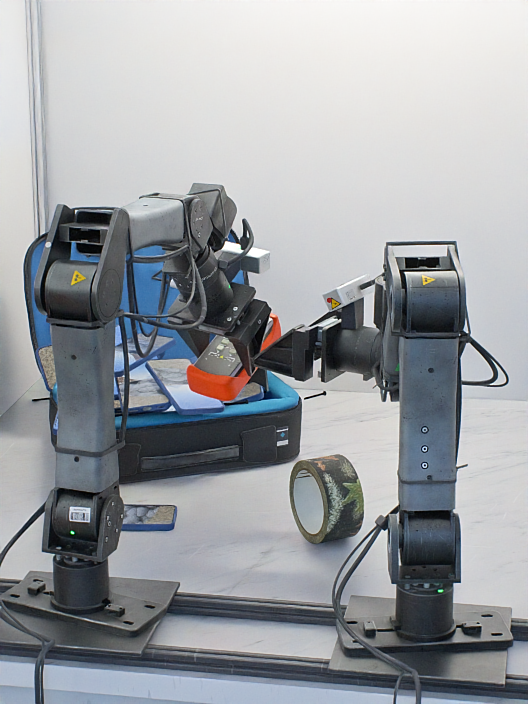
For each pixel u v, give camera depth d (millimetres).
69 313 1845
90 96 2755
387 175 2703
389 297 1832
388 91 2665
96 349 1850
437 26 2623
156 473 2419
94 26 2721
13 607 1951
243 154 2736
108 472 1906
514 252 2701
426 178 2693
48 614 1928
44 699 1901
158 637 1941
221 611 1988
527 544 2199
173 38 2703
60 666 1874
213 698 1850
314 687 1825
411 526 1836
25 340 2800
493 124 2650
